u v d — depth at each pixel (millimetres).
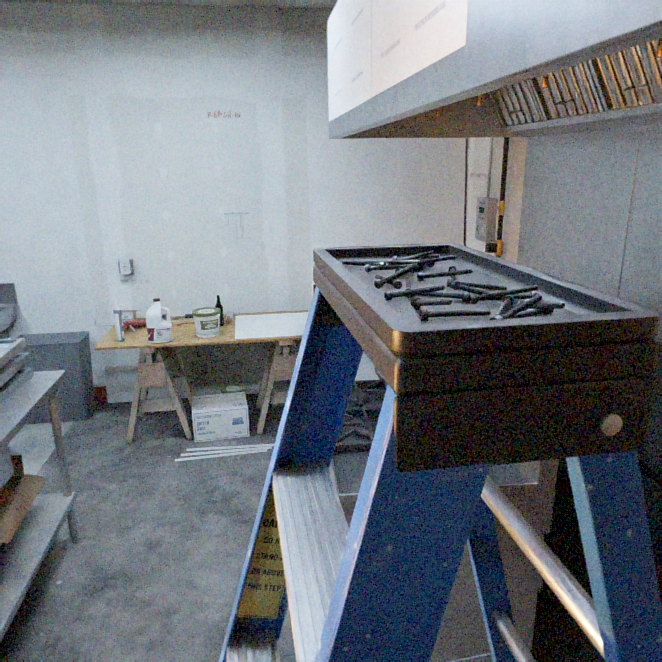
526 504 1721
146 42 3895
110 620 2378
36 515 2641
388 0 1756
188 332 3887
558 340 361
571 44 789
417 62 1493
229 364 4629
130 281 4334
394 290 525
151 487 3363
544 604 2433
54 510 2677
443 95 1312
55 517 2624
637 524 417
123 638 2286
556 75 2557
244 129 4139
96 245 4226
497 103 3265
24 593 2185
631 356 373
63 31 3810
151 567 2690
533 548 603
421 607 394
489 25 1048
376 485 367
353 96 2413
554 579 560
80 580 2612
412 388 352
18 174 4016
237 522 3021
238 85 4050
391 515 374
